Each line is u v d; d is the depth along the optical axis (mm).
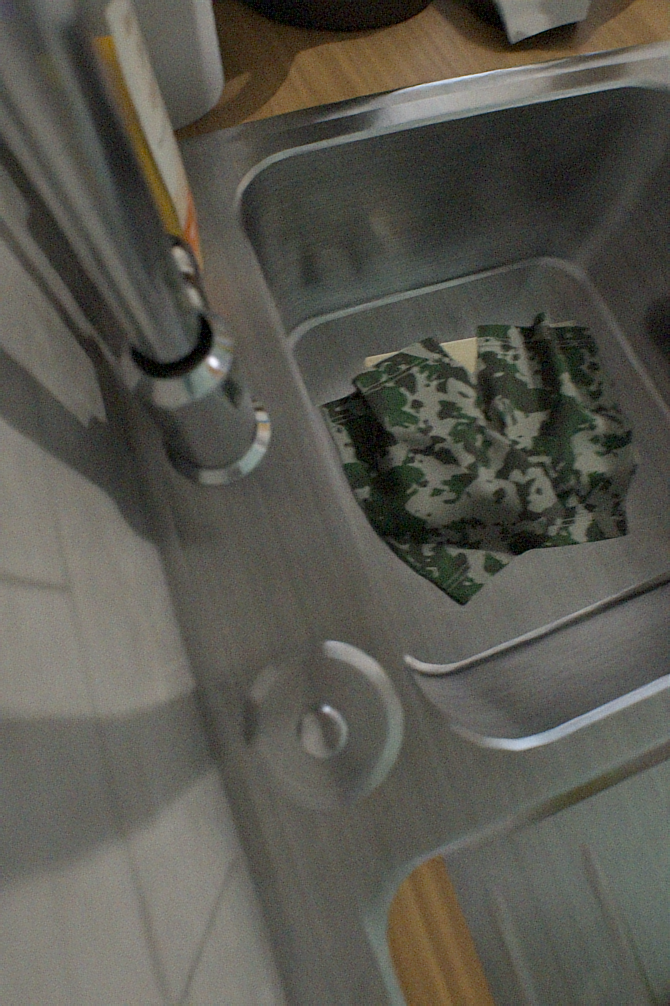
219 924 136
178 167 212
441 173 353
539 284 475
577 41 342
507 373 410
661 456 419
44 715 92
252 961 150
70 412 164
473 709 259
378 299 464
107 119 83
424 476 382
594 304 468
